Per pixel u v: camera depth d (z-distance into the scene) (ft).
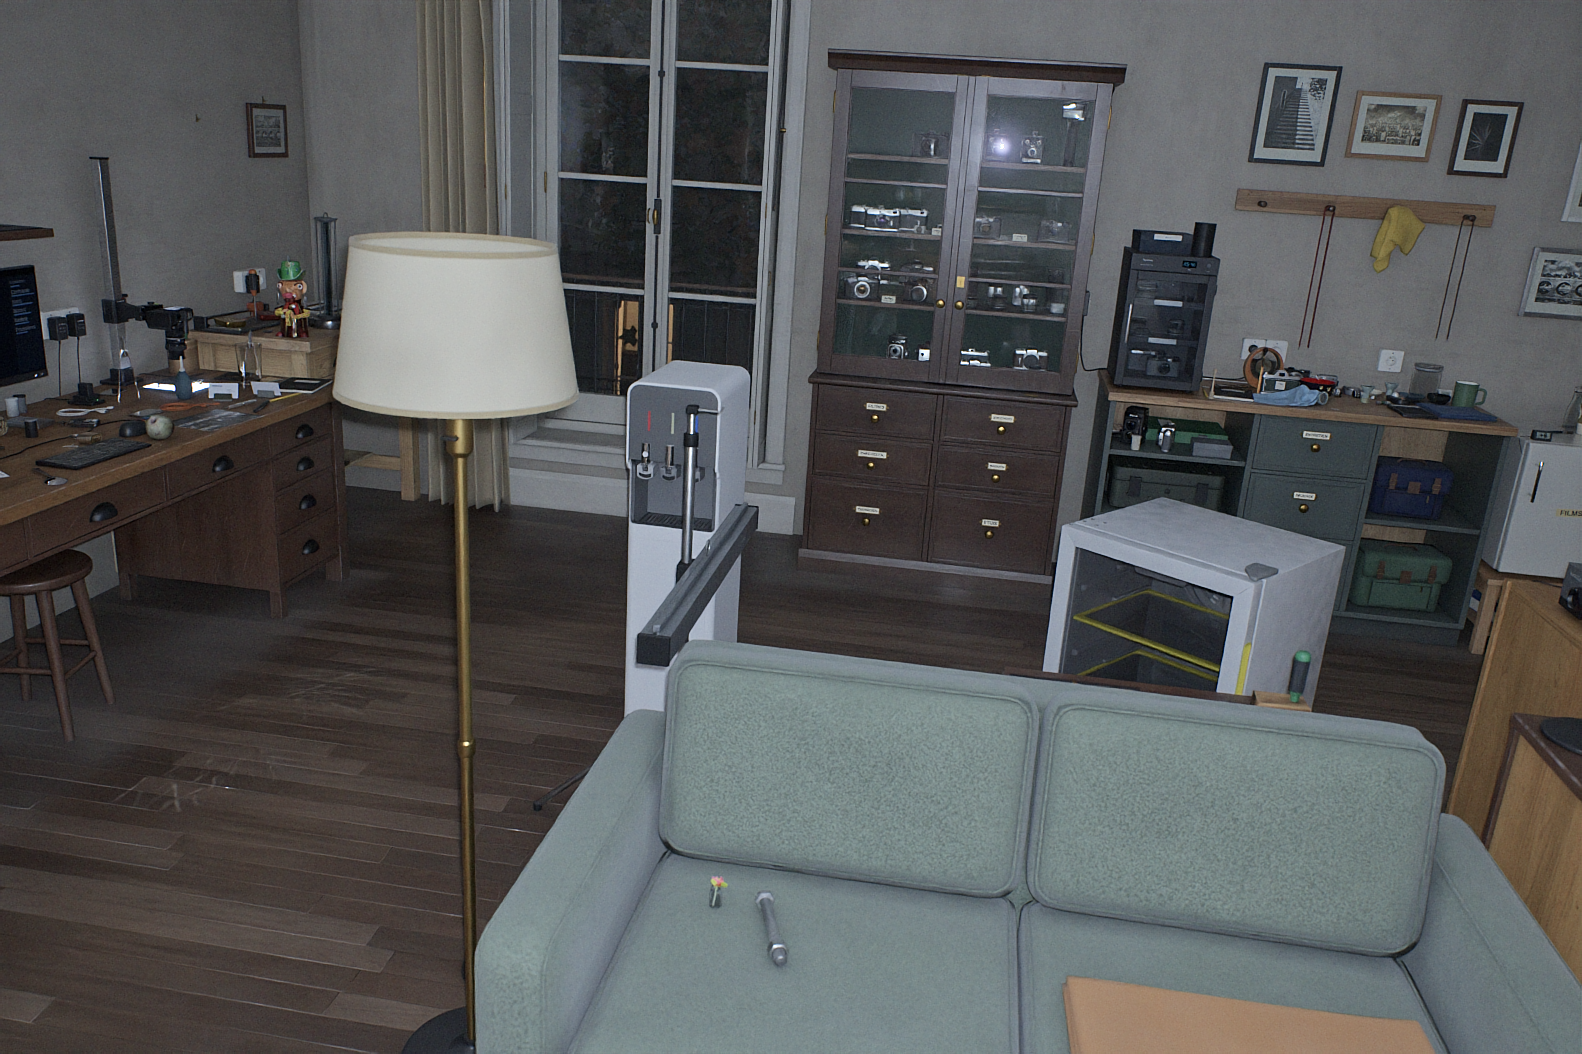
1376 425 14.619
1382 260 15.363
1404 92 15.079
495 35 16.613
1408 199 15.421
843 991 6.247
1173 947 6.724
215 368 15.390
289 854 9.561
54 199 12.972
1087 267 15.095
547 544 16.958
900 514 16.149
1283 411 14.684
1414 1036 6.006
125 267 14.152
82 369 13.647
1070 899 6.937
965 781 6.897
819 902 6.942
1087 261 15.074
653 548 11.329
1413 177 15.338
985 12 15.588
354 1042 7.675
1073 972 6.498
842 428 15.936
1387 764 6.588
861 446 15.965
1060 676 8.662
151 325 13.431
